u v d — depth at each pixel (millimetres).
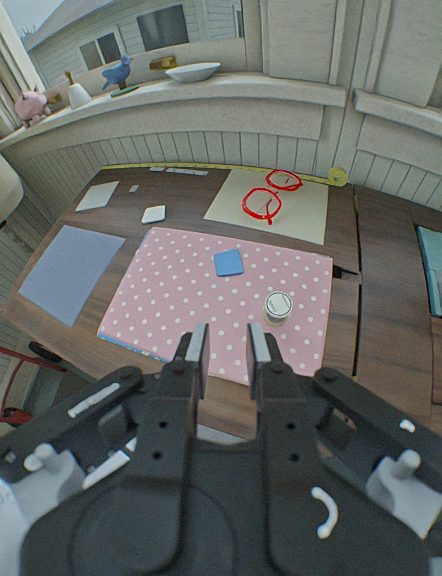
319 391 68
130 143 516
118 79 326
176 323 292
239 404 236
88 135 493
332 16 165
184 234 363
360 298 280
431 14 99
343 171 355
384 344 241
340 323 264
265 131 388
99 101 365
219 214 376
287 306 248
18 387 932
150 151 529
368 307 267
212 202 394
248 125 387
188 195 413
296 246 327
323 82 263
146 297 316
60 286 351
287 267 310
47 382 1010
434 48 135
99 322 307
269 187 397
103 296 328
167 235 367
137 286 327
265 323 277
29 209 875
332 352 249
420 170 325
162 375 75
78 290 340
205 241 350
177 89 312
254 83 275
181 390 68
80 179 695
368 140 320
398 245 305
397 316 254
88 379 1002
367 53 200
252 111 357
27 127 438
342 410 58
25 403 859
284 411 52
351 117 308
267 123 371
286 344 261
